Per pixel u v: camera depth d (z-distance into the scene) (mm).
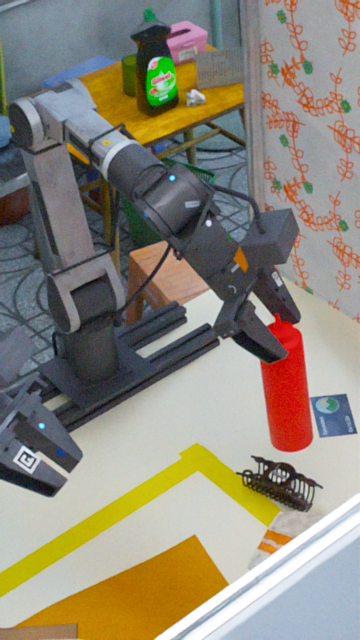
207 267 1335
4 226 3583
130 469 1602
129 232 3511
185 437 1644
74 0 3688
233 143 3844
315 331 1811
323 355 1764
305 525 1488
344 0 1533
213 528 1508
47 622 1407
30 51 3666
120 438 1651
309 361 1756
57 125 1419
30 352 1178
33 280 3349
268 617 710
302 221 1818
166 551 1479
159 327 1809
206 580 1441
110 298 1633
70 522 1532
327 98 1645
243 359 1770
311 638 759
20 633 1392
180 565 1462
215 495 1553
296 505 1529
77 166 3840
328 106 1651
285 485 1506
